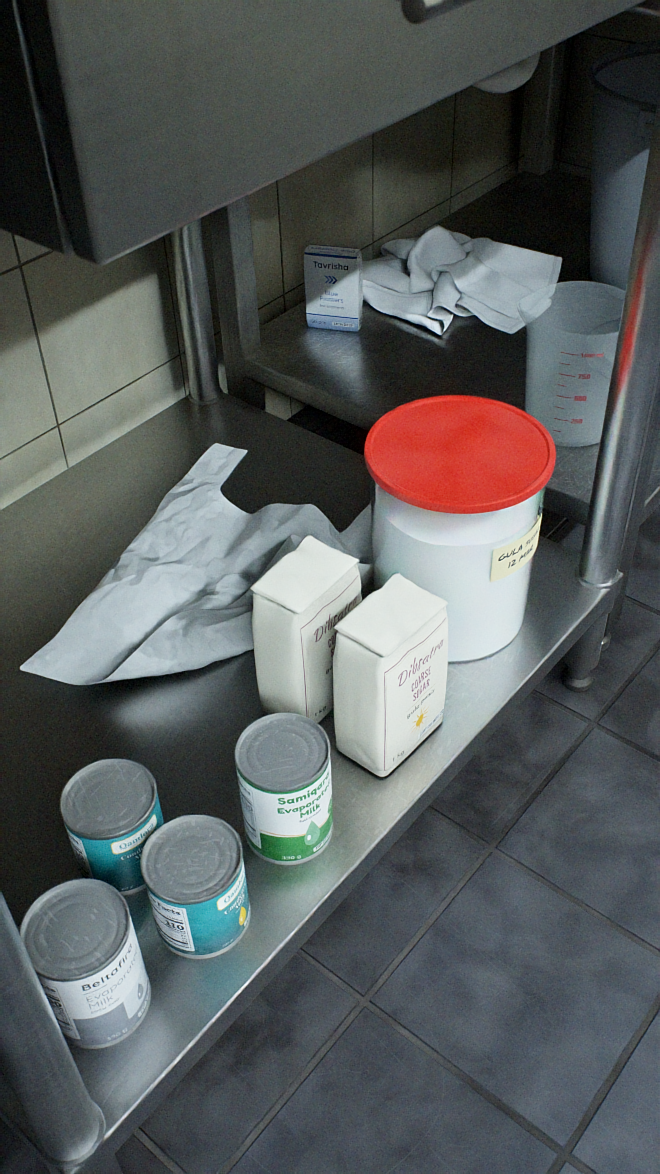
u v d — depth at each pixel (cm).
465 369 132.6
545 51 164.4
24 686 100.9
